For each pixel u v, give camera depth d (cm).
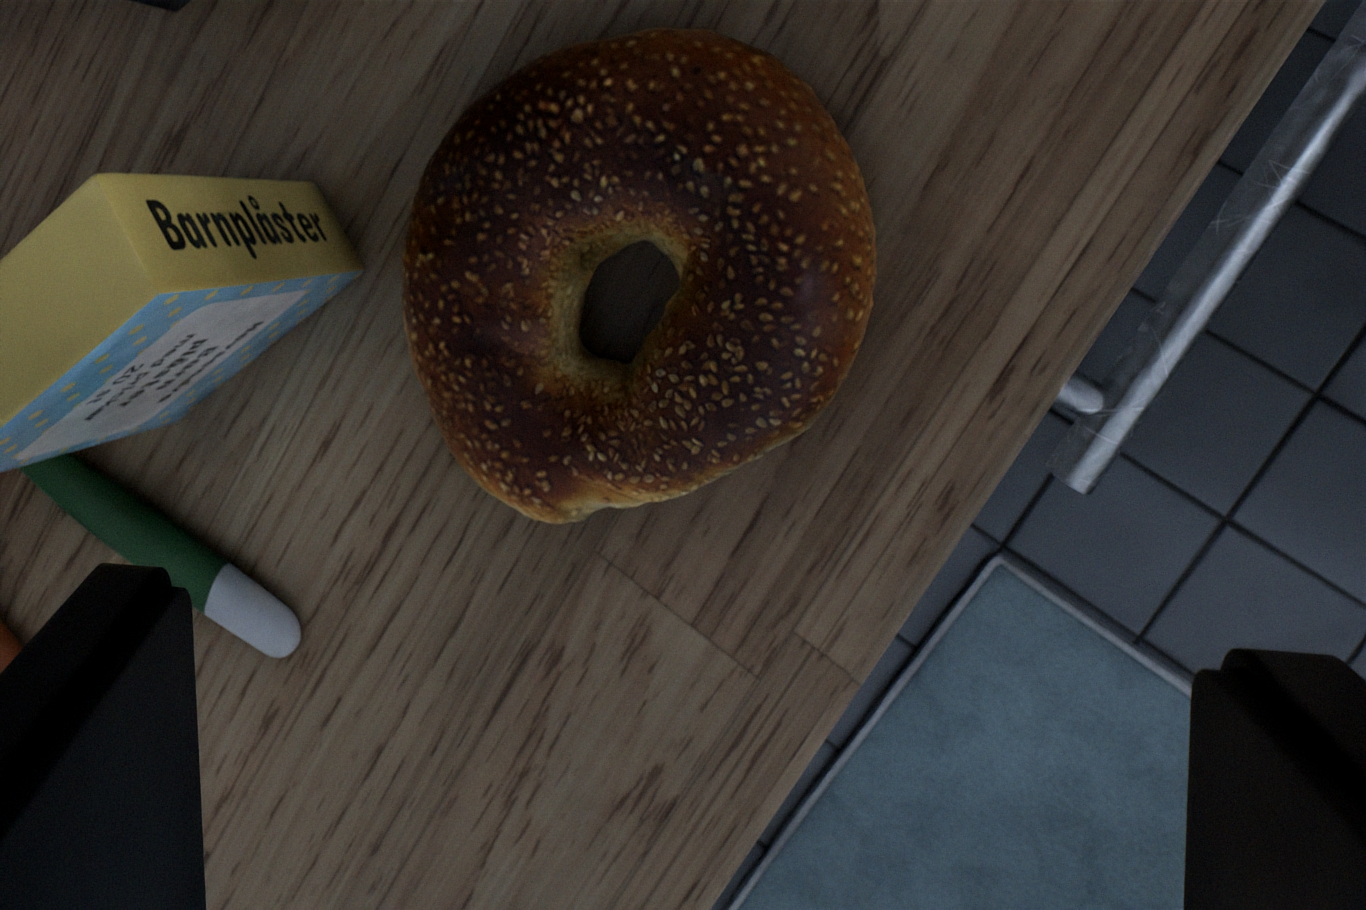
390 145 33.0
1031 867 98.3
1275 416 92.5
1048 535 98.9
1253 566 93.0
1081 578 97.9
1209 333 94.6
